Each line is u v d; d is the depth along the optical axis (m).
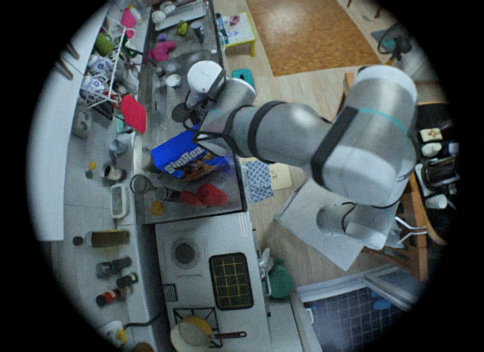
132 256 0.752
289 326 0.901
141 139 0.993
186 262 0.829
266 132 0.287
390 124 0.182
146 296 0.738
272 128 0.276
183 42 1.160
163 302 0.846
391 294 1.006
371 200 0.202
